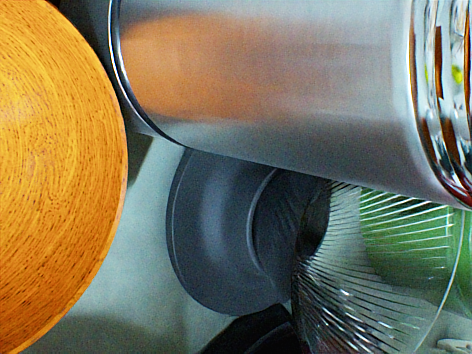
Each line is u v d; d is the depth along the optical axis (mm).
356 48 122
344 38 124
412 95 116
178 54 168
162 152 283
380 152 131
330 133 138
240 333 321
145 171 278
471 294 349
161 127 201
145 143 276
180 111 181
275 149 162
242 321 330
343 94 129
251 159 184
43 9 184
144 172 278
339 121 134
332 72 128
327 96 132
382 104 122
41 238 220
